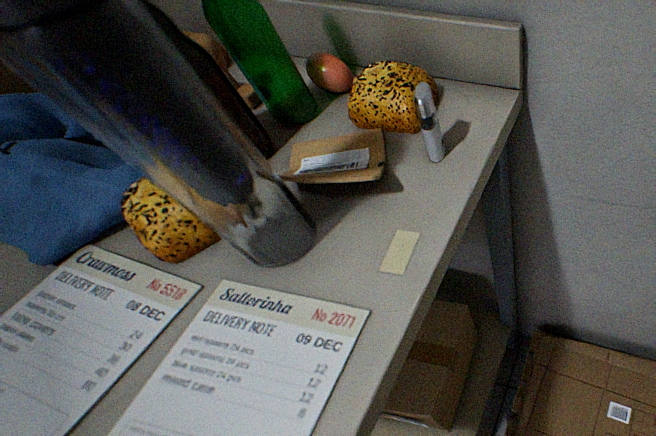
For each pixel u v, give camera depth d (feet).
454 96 1.480
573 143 1.708
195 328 0.975
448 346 2.627
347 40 1.512
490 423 3.667
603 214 2.060
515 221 2.345
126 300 1.024
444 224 1.147
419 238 1.121
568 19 1.273
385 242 1.117
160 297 1.026
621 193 1.889
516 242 2.547
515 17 1.315
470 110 1.432
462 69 1.479
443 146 1.290
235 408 0.867
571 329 3.573
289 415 0.856
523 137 1.760
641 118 1.509
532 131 1.715
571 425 2.972
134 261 1.091
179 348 0.947
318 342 0.947
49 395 0.893
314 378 0.899
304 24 1.505
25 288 1.063
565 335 3.748
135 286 1.046
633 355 3.441
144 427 0.850
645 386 3.116
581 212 2.097
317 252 1.104
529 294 3.179
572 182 1.919
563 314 3.332
